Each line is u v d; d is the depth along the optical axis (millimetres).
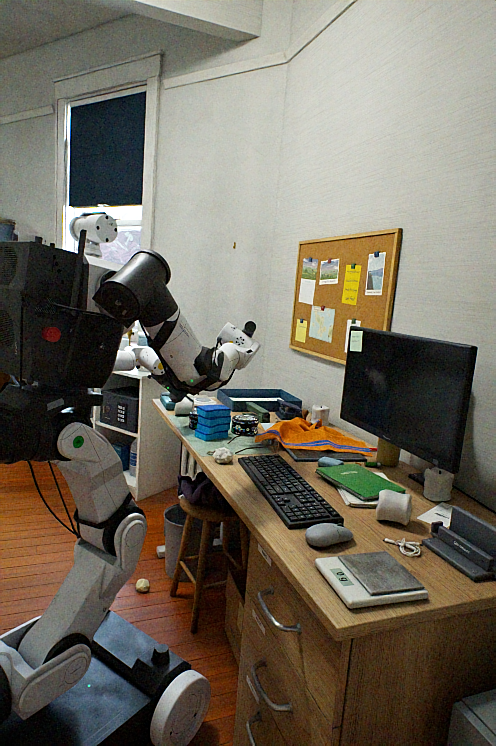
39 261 1014
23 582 2067
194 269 3001
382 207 1792
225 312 2899
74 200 3589
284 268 2540
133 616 1909
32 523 2559
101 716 1268
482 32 1385
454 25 1482
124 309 1018
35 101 3715
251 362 2828
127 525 1342
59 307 1067
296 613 962
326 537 1021
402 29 1702
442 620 887
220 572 2249
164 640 1794
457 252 1459
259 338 2782
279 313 2589
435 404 1213
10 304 1040
